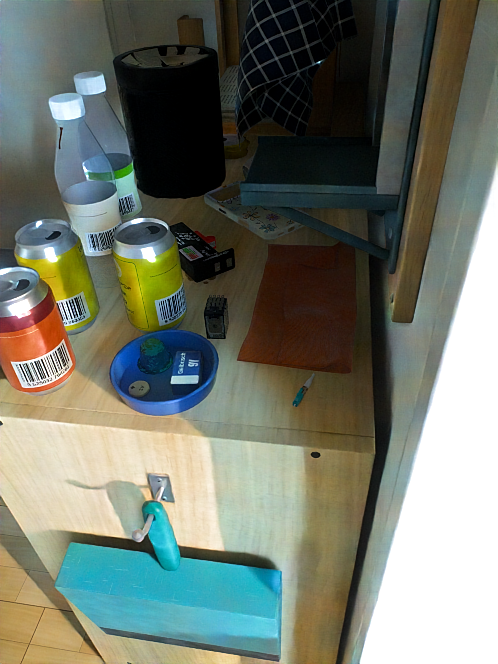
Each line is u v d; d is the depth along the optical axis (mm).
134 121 755
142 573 568
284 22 589
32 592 1077
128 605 580
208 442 464
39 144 1519
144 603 562
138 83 712
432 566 344
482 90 191
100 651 900
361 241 392
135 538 455
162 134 751
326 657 753
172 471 503
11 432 502
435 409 249
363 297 605
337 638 702
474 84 203
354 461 448
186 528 571
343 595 617
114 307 611
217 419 474
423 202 331
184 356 509
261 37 595
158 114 733
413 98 314
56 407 495
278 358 529
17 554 1142
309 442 450
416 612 391
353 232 720
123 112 771
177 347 546
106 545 629
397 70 305
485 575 341
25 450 519
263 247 700
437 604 377
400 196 353
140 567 572
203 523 558
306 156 413
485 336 217
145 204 814
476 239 190
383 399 544
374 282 746
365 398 486
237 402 489
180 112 733
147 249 497
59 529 621
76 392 508
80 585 564
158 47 798
